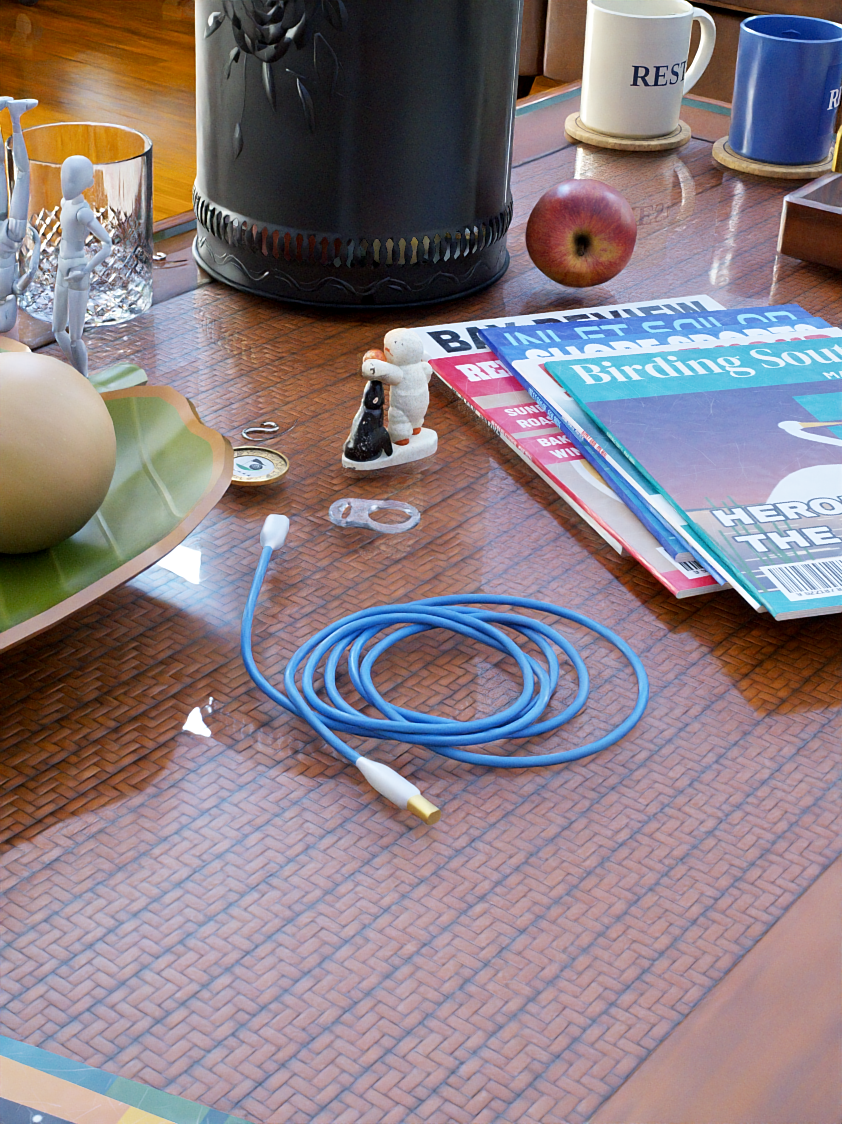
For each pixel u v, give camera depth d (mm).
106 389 933
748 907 692
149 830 715
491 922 678
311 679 788
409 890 691
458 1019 634
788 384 1022
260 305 1180
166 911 675
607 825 731
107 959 651
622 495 923
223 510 941
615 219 1170
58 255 988
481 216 1169
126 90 3419
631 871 707
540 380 1020
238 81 1115
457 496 967
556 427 996
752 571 839
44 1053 594
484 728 753
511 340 1084
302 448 1006
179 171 3030
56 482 800
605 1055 622
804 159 1435
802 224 1260
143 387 908
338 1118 593
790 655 847
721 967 663
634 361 1039
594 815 736
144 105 3342
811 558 852
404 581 888
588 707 802
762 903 695
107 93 3396
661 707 805
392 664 825
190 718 781
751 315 1136
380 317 1172
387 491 968
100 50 3650
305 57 1086
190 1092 599
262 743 768
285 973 649
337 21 1072
